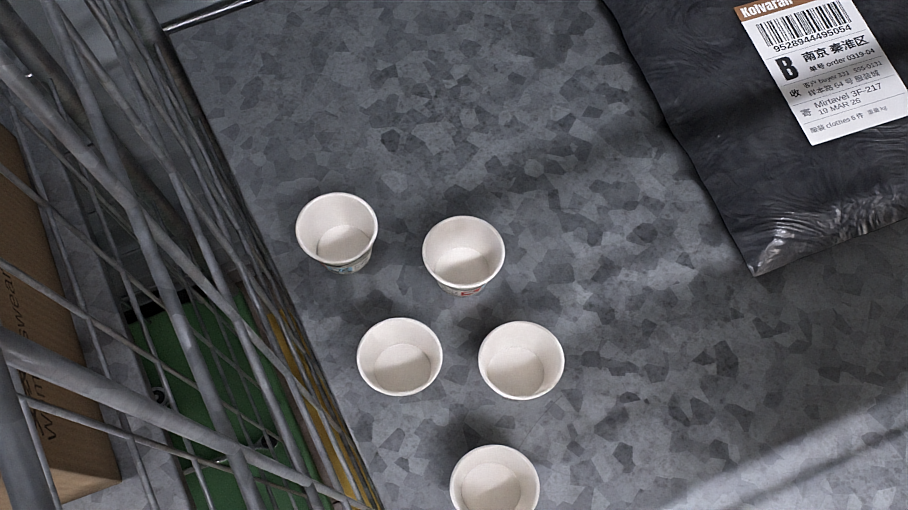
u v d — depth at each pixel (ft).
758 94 2.475
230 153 2.567
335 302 2.424
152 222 0.983
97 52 3.119
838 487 2.273
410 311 2.417
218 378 4.851
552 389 2.350
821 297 2.436
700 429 2.318
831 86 2.477
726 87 2.482
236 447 0.840
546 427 2.318
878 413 2.334
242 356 4.891
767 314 2.419
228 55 2.671
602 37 2.698
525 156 2.568
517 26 2.709
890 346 2.392
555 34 2.700
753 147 2.424
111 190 0.882
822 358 2.381
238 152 2.568
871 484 2.275
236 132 2.588
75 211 2.506
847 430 2.319
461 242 2.428
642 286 2.443
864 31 2.535
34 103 0.706
